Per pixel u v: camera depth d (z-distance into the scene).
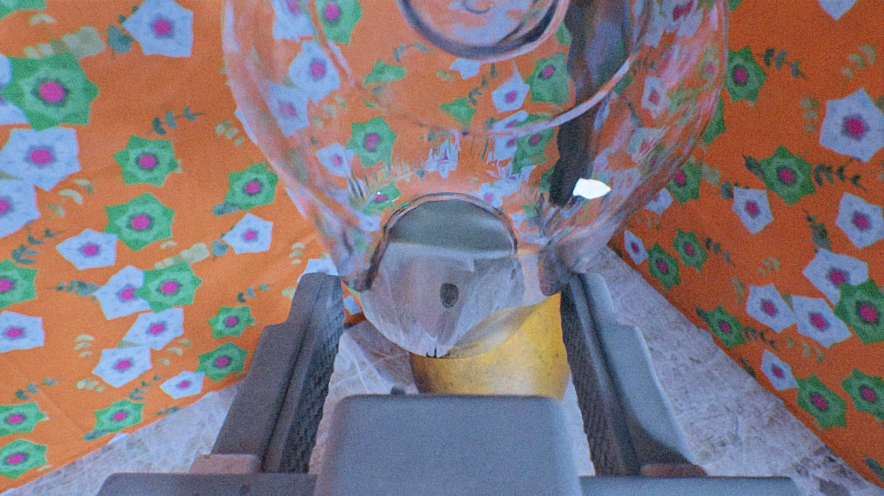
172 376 0.491
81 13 0.311
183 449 0.493
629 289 0.571
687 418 0.479
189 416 0.513
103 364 0.450
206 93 0.367
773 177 0.401
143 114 0.356
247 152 0.405
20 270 0.376
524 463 0.075
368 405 0.084
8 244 0.363
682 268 0.521
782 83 0.367
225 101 0.376
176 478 0.100
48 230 0.370
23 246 0.368
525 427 0.080
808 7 0.335
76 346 0.429
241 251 0.451
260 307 0.493
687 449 0.121
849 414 0.426
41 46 0.311
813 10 0.333
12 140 0.330
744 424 0.473
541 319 0.428
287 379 0.138
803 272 0.411
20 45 0.306
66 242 0.380
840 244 0.377
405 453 0.077
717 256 0.477
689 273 0.516
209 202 0.413
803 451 0.455
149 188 0.386
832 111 0.347
